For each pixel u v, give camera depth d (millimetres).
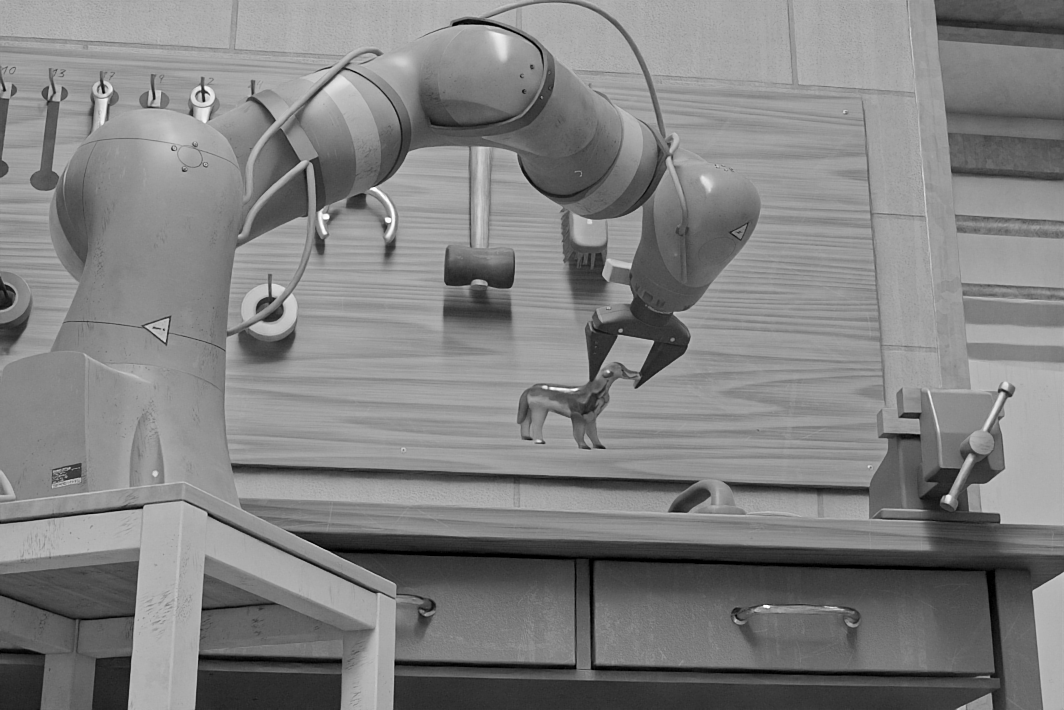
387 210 2652
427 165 2722
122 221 1619
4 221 2606
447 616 1918
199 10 2788
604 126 2026
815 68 2888
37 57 2707
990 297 4836
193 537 1385
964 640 1979
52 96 2685
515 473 2564
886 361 2717
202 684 1960
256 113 1808
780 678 1953
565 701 2055
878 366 2694
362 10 2824
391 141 1846
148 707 1327
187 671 1351
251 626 1715
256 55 2772
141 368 1592
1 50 2704
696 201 2161
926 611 1986
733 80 2861
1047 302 5052
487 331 2637
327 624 1684
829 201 2785
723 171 2182
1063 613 4532
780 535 1938
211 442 1610
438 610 1920
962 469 1859
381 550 1943
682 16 2892
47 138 2661
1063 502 4648
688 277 2227
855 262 2753
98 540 1398
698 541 1924
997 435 1901
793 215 2769
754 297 2710
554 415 2603
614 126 2048
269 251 2640
